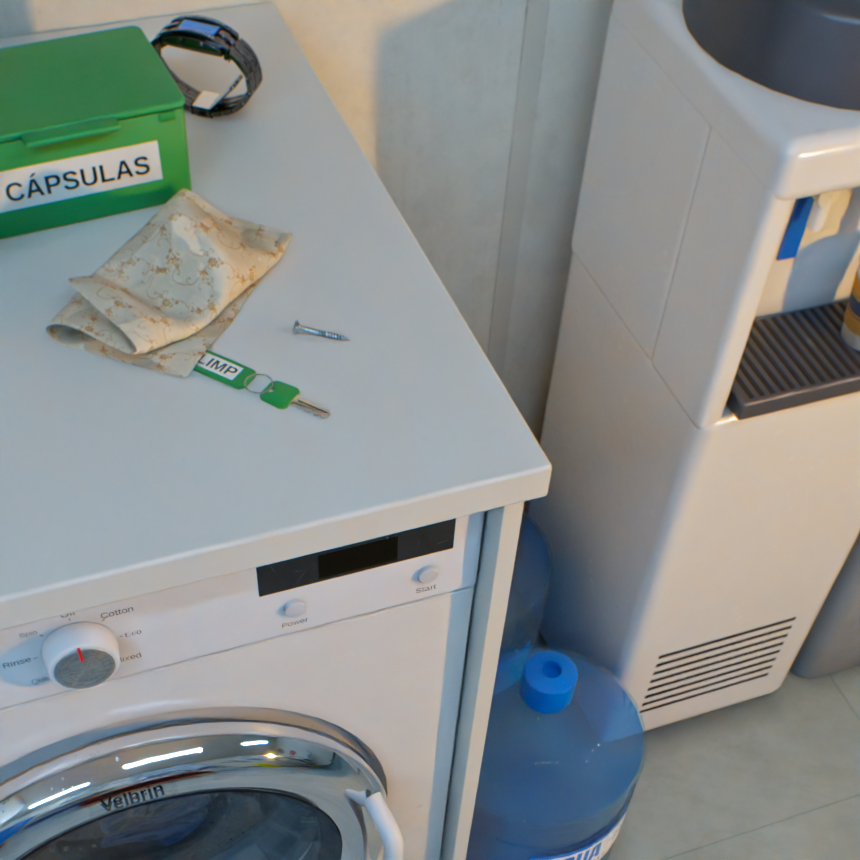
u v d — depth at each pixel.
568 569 1.632
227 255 0.823
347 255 0.877
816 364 1.216
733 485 1.303
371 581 0.872
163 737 0.912
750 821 1.671
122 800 0.911
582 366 1.416
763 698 1.788
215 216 0.879
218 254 0.820
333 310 0.843
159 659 0.857
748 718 1.767
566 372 1.463
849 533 1.473
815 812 1.684
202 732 0.924
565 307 1.415
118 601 0.793
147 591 0.728
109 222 0.885
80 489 0.739
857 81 0.975
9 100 0.830
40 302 0.833
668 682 1.621
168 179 0.884
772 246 1.040
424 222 1.320
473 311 1.447
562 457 1.546
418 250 0.885
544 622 1.776
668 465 1.287
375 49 1.143
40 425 0.767
